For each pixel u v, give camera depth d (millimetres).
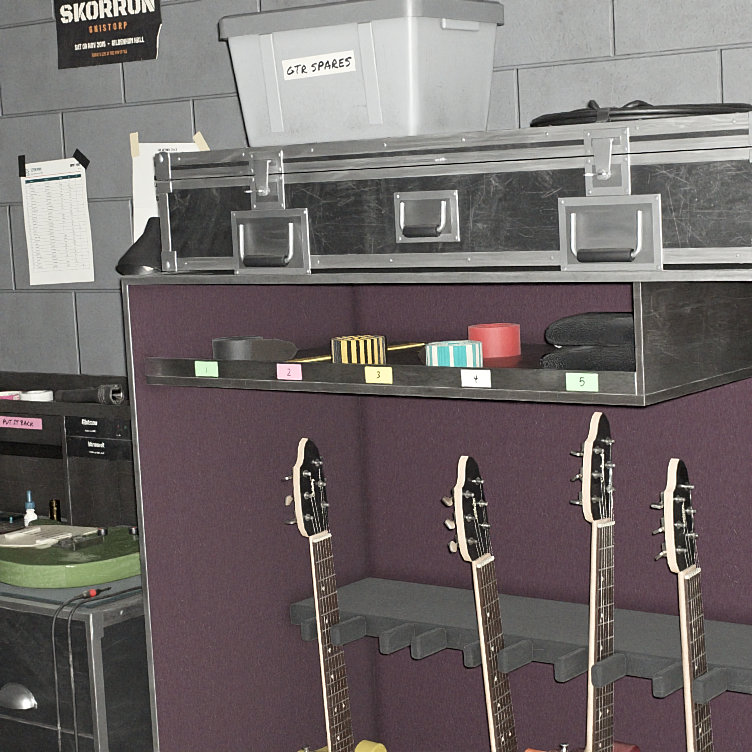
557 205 2409
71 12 3828
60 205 3926
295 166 2688
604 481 2781
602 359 2564
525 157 2430
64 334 3972
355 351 2818
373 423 3369
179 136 3677
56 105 3896
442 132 2758
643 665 2774
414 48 2668
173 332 2967
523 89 3142
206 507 3045
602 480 2776
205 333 3030
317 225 2677
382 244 2604
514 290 3132
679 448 2966
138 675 3056
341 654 3102
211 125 3617
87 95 3831
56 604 3050
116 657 3012
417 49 2671
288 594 3229
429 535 3319
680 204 2294
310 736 3293
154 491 2941
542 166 2415
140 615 3054
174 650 2991
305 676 3276
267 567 3180
